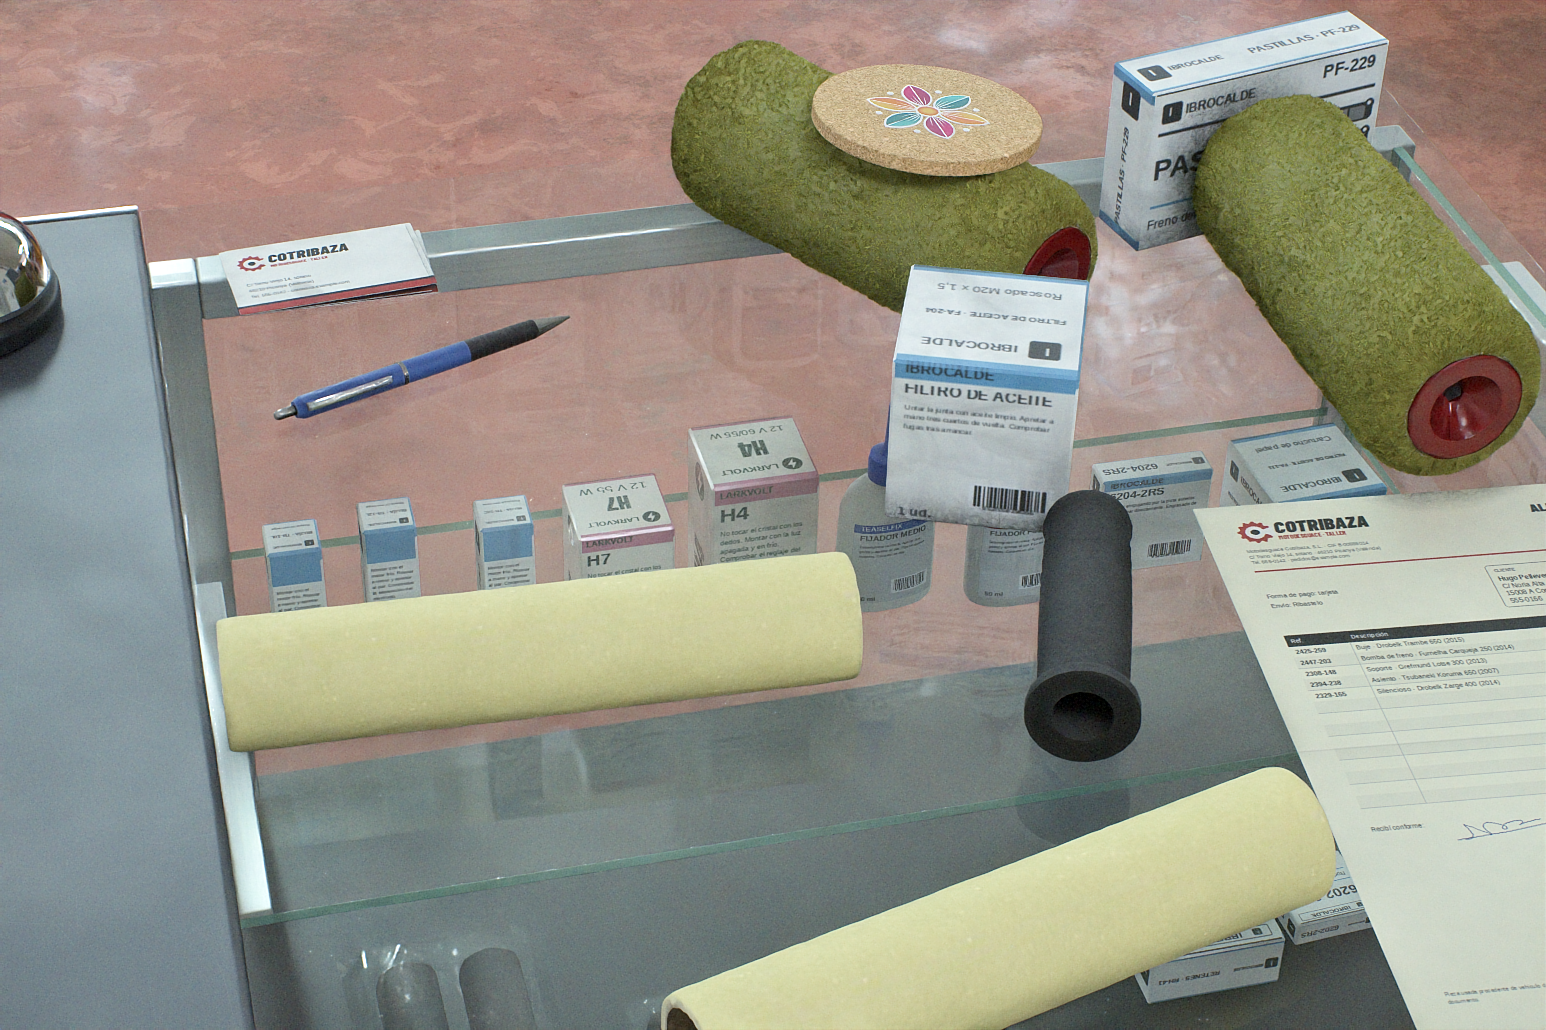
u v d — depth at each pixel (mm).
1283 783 952
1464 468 1168
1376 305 1148
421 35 3494
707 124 1276
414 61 3440
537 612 1018
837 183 1234
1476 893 980
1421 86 3441
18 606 1090
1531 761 1036
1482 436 1157
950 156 1197
